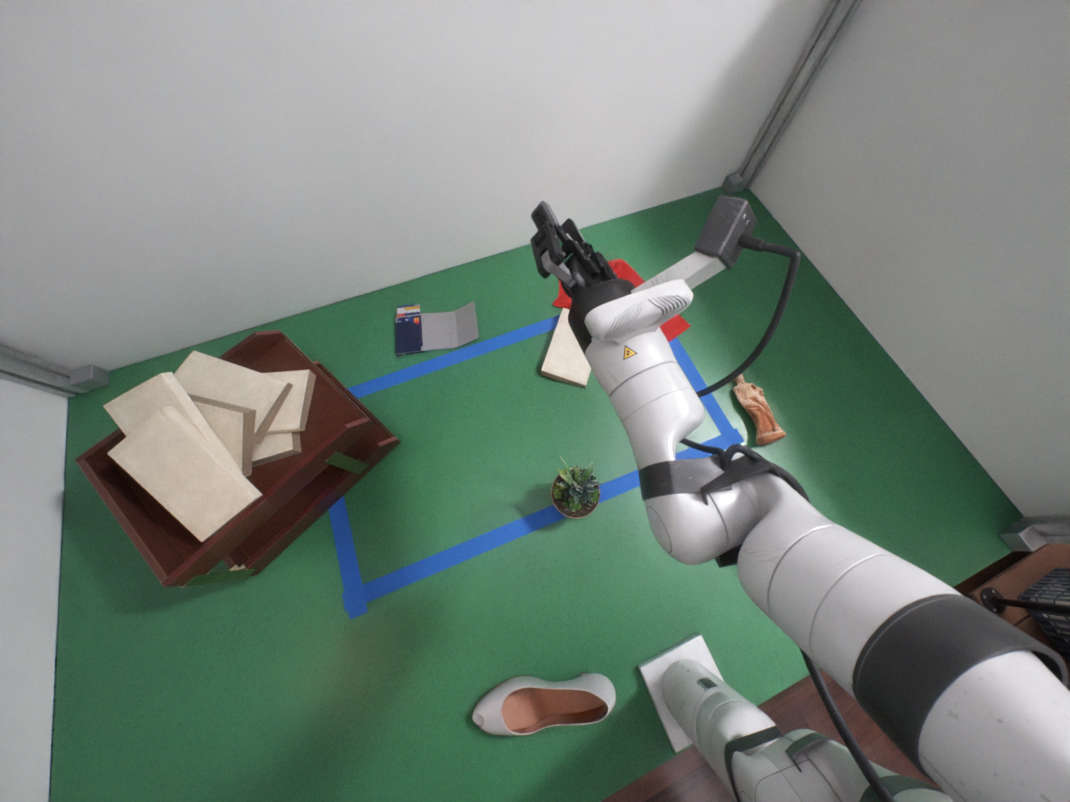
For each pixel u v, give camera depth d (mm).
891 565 173
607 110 733
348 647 632
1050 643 1186
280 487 556
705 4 634
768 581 204
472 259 941
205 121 512
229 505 530
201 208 602
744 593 684
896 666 145
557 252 325
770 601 203
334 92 540
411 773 574
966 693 128
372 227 752
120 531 686
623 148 827
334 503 716
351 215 713
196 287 716
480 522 714
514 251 963
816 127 855
